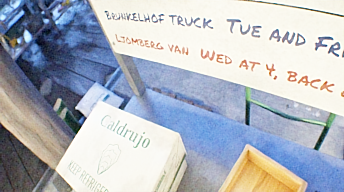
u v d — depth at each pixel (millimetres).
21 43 3296
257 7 248
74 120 1684
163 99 656
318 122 658
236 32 296
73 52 3048
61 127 1229
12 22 4691
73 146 480
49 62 3180
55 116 1204
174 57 427
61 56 3132
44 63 3240
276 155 442
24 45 3277
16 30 4761
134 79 647
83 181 411
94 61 2652
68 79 2619
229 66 352
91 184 402
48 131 1115
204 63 386
